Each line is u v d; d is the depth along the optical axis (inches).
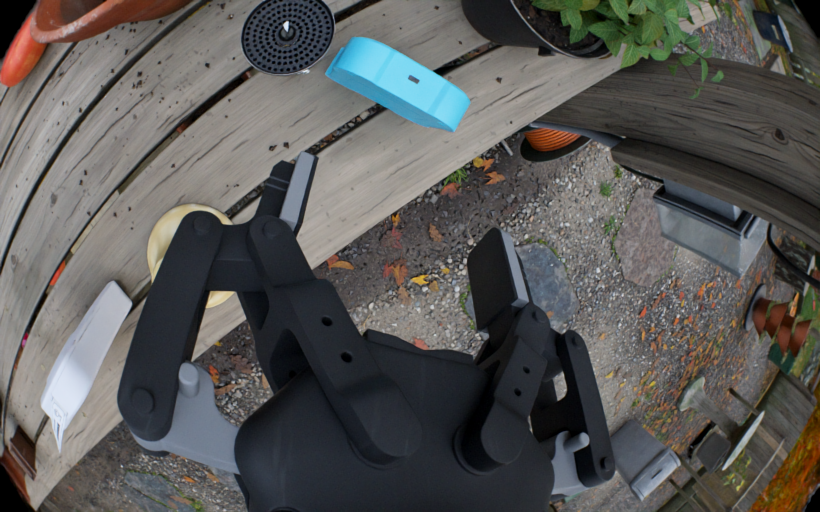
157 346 2.62
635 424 78.96
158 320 2.75
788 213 7.67
